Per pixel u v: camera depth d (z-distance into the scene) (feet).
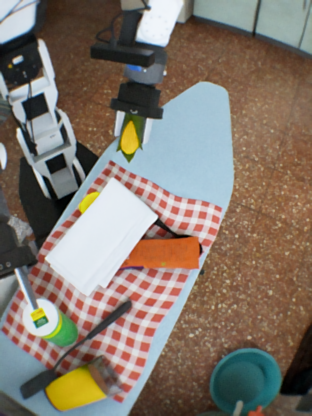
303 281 5.397
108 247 2.416
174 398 4.556
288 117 7.088
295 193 6.191
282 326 5.052
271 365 4.478
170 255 2.532
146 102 2.436
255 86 7.521
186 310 5.214
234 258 5.611
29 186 5.597
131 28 2.264
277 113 7.133
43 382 2.064
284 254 5.631
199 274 5.488
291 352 4.836
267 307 5.211
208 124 3.287
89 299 2.503
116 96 7.309
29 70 3.125
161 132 3.236
